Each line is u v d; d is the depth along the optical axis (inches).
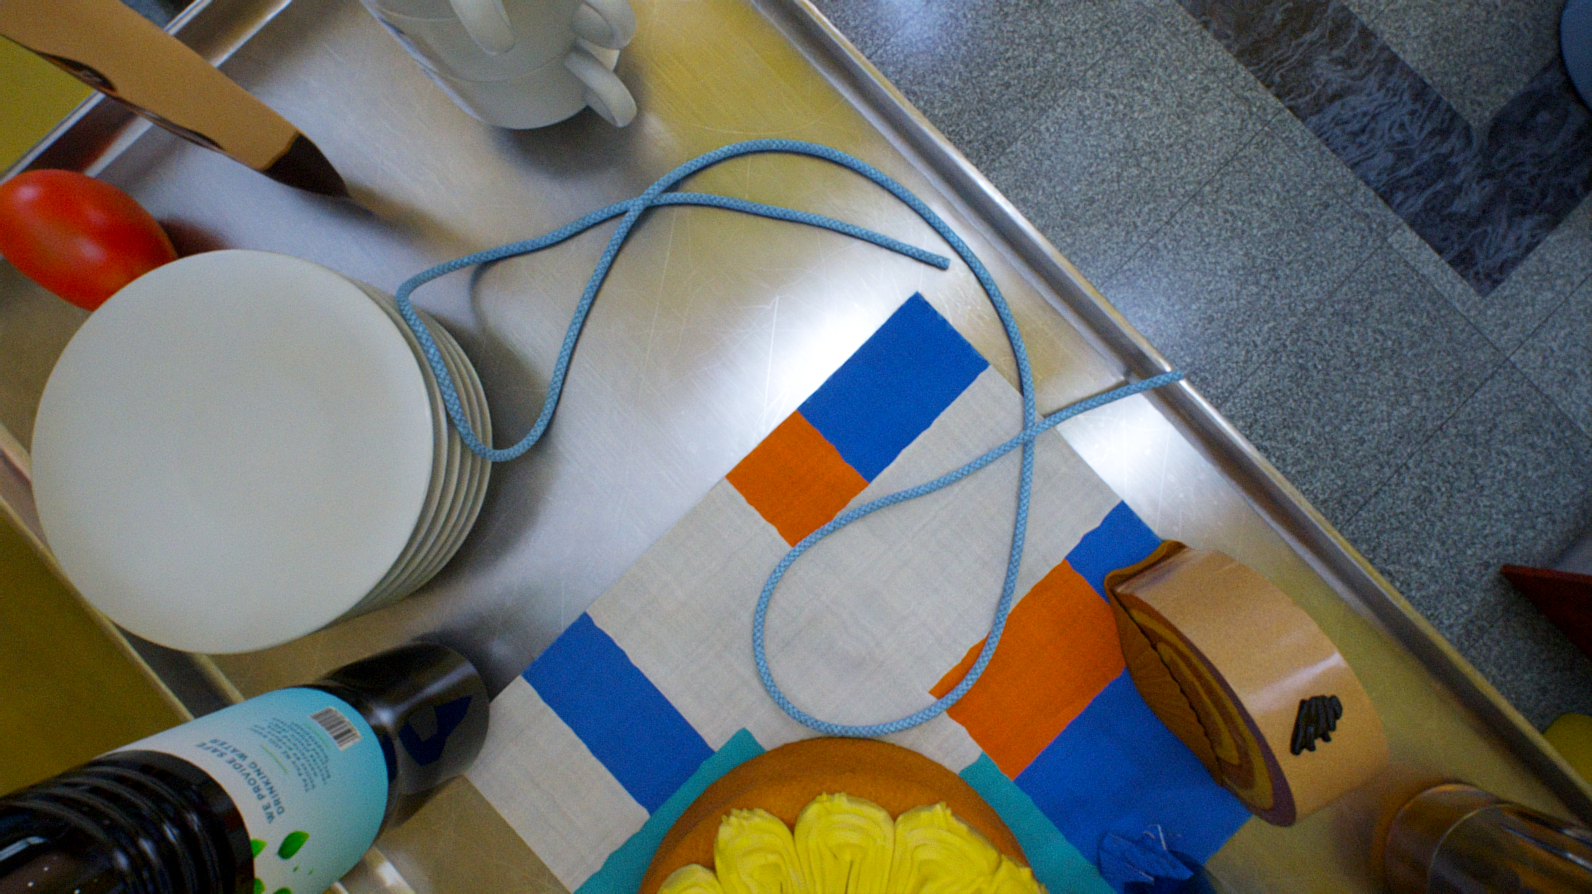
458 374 10.70
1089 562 11.53
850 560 11.54
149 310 9.42
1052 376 11.76
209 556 9.40
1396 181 47.15
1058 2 48.00
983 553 11.54
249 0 11.93
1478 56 47.68
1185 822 11.23
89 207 10.37
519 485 11.67
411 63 12.13
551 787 11.33
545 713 11.40
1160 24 47.88
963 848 9.33
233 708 7.74
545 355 11.81
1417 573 45.53
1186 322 46.60
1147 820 11.18
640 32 12.16
